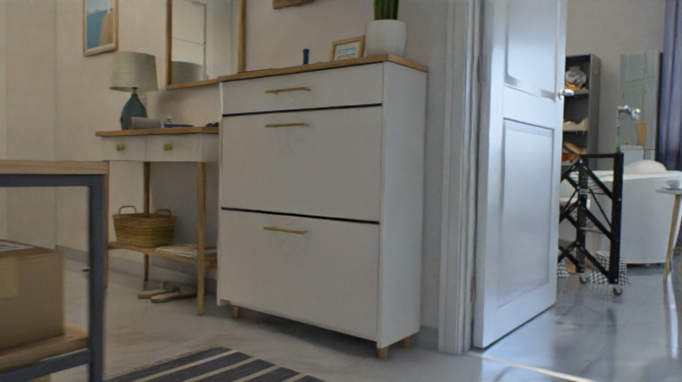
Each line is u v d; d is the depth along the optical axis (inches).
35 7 142.35
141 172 122.96
